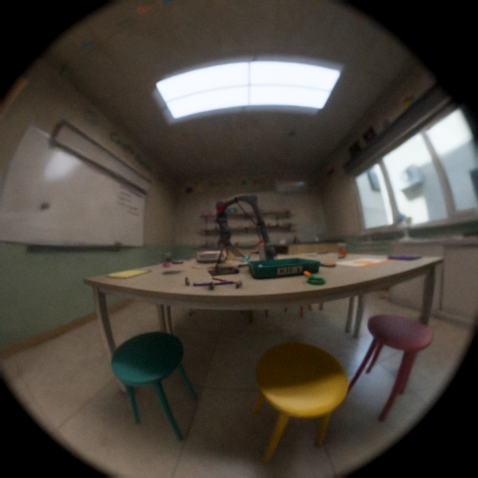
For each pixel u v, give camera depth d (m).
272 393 0.218
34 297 0.472
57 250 0.761
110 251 1.454
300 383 0.230
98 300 0.424
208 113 1.547
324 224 2.930
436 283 0.411
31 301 0.437
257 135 2.035
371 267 0.391
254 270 0.488
